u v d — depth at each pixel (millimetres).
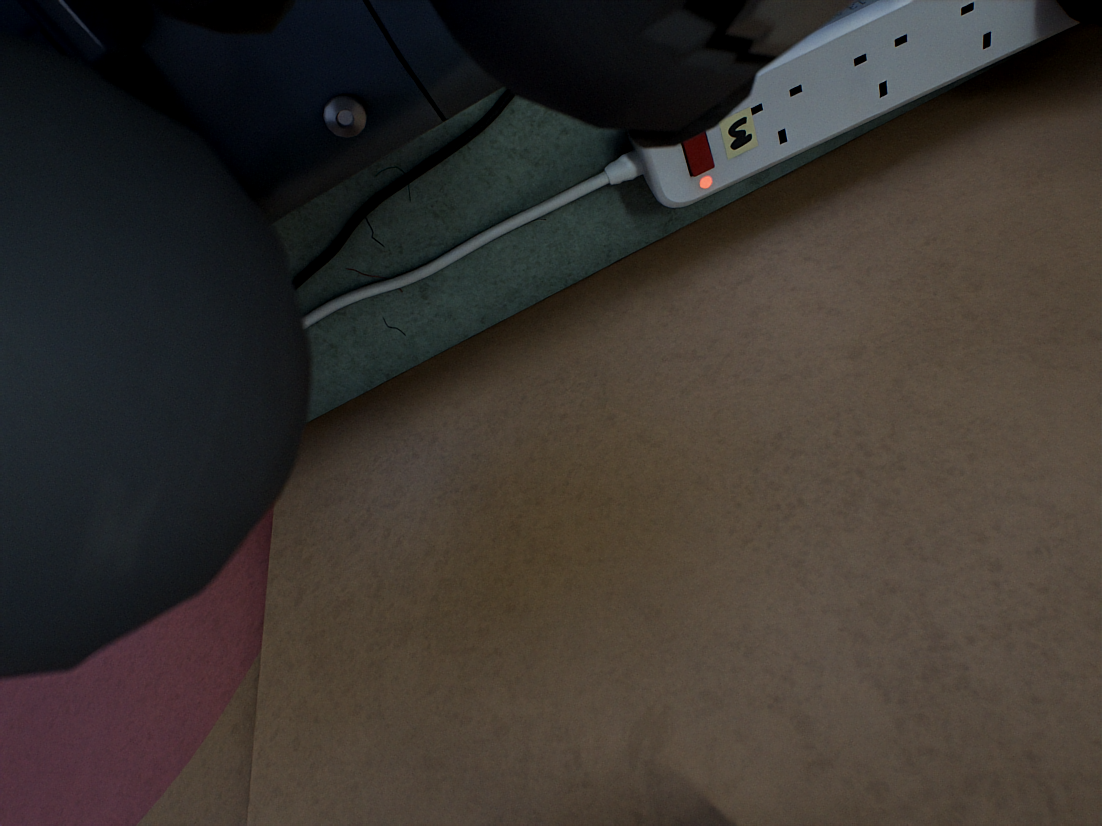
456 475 452
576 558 377
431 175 417
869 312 387
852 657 291
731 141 398
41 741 551
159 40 98
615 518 381
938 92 438
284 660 424
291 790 369
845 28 367
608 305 484
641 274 488
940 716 265
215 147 109
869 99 396
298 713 396
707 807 282
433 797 333
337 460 513
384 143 118
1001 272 366
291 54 102
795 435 363
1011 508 297
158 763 486
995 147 417
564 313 499
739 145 401
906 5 364
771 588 323
